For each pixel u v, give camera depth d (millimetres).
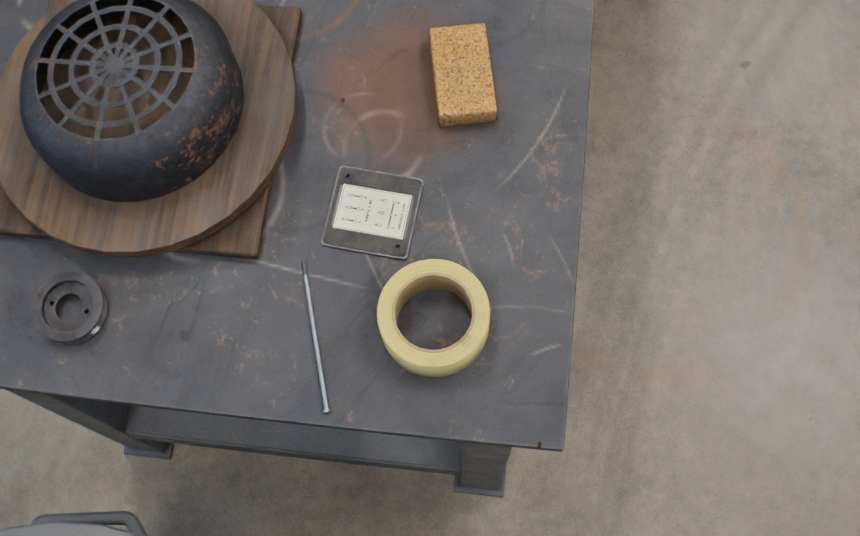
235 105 1057
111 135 1079
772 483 1835
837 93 2077
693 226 1992
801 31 2124
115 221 1048
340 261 1075
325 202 1096
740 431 1866
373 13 1168
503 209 1090
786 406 1879
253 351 1047
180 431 1635
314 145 1117
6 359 1049
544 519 1825
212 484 1854
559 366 1037
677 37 2123
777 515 1817
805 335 1920
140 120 1084
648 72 2098
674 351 1916
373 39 1157
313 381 1036
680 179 2023
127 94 999
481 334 999
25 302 1068
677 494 1833
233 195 1054
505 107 1127
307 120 1127
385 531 1823
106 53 1110
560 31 1156
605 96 2082
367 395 1031
